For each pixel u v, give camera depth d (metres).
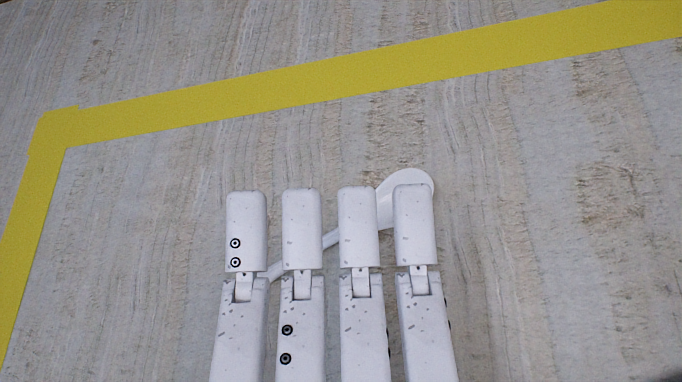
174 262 0.307
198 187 0.328
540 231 0.248
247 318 0.150
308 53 0.353
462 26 0.322
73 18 0.466
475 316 0.239
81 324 0.307
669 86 0.262
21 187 0.380
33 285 0.333
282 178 0.311
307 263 0.159
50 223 0.354
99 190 0.354
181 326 0.285
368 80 0.325
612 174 0.250
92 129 0.386
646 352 0.212
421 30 0.331
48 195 0.367
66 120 0.400
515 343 0.229
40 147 0.395
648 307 0.219
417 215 0.162
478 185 0.269
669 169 0.243
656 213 0.236
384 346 0.144
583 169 0.256
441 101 0.301
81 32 0.452
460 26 0.322
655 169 0.245
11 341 0.317
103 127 0.383
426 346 0.143
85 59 0.431
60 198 0.363
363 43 0.341
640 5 0.289
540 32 0.301
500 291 0.241
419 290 0.158
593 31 0.290
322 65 0.343
